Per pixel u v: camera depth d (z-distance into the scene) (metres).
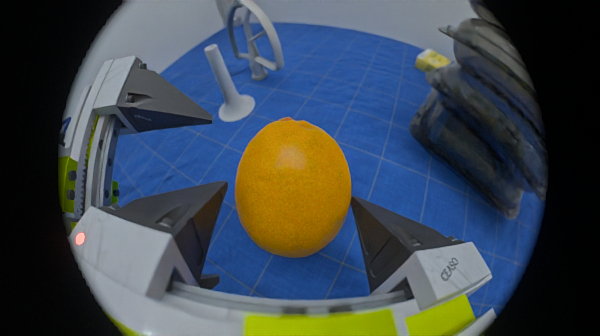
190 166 0.260
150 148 0.292
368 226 0.092
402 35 0.419
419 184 0.217
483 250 0.158
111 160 0.076
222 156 0.263
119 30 0.252
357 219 0.108
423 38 0.389
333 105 0.298
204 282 0.081
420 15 0.336
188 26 0.473
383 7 0.373
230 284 0.176
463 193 0.202
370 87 0.318
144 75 0.082
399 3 0.338
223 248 0.197
